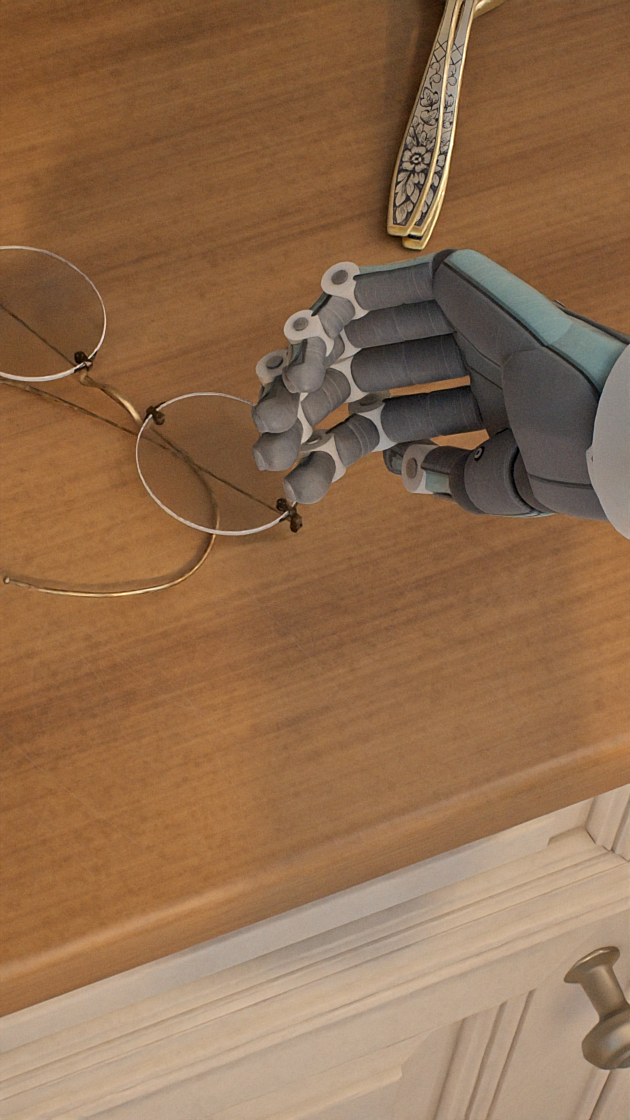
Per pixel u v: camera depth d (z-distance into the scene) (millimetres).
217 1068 958
